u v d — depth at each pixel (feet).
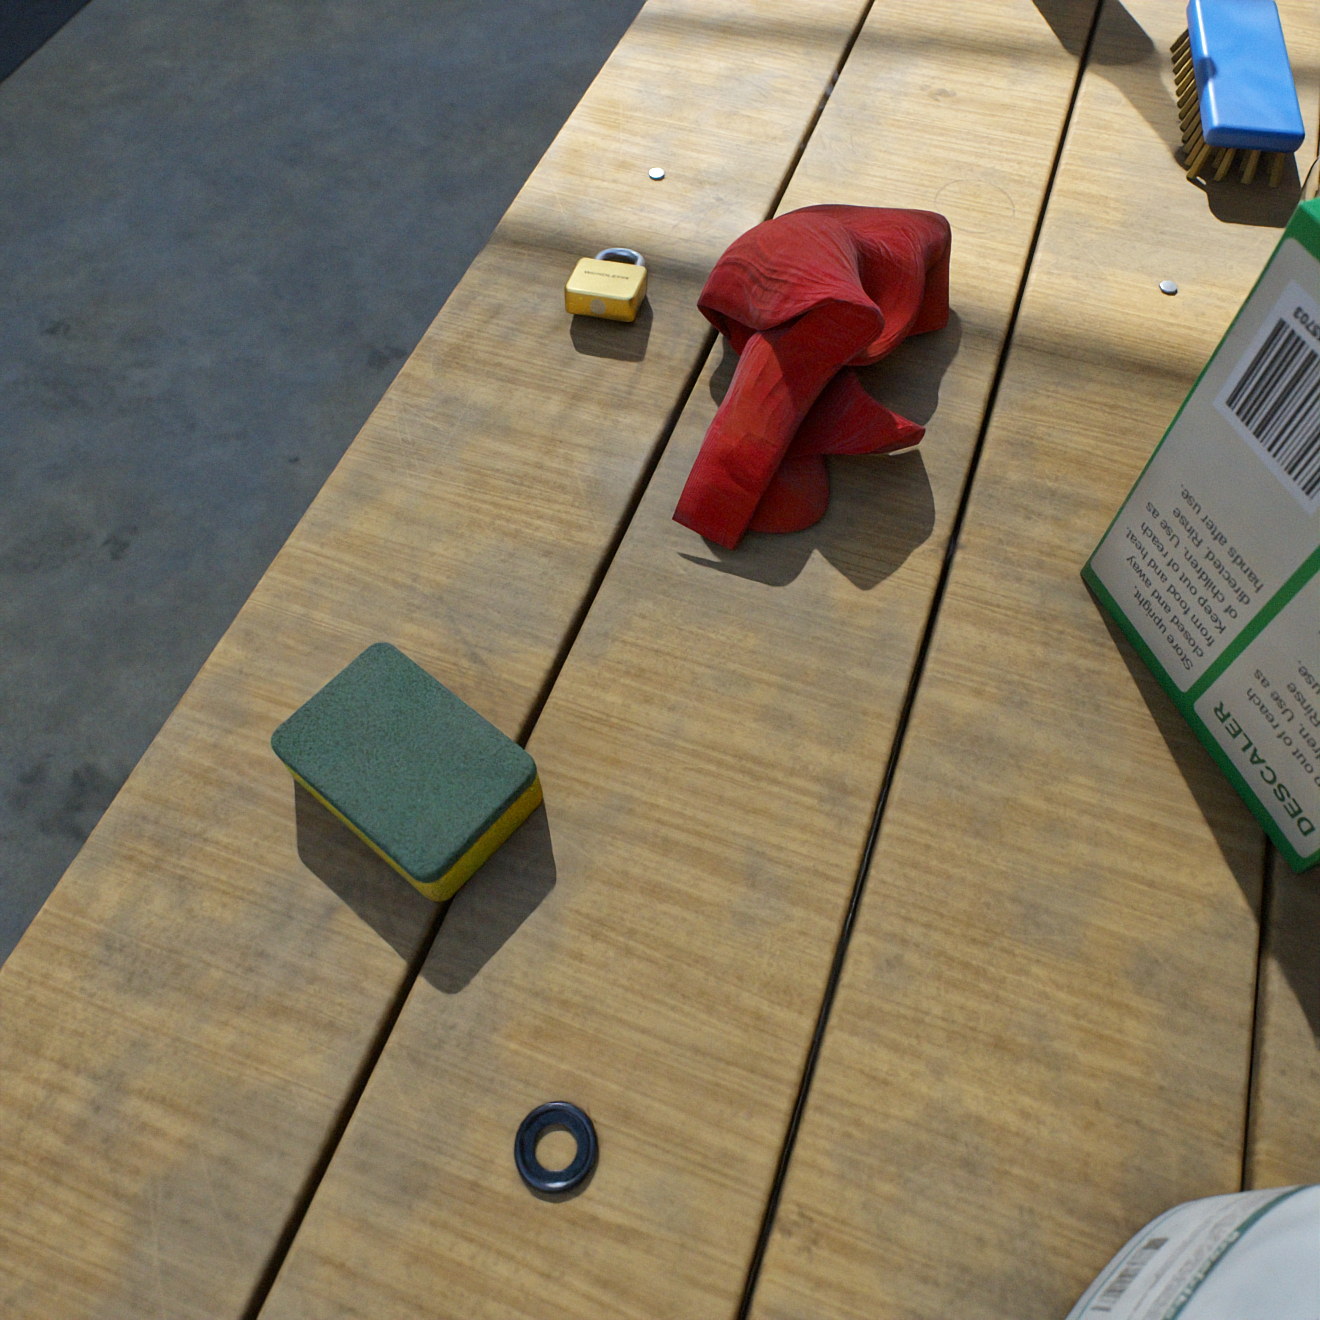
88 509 5.451
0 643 5.042
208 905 1.370
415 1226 1.182
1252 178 2.087
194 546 5.325
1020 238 2.021
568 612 1.596
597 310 1.868
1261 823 1.408
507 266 1.992
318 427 5.725
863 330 1.594
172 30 7.700
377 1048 1.299
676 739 1.486
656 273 1.978
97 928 1.356
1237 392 1.213
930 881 1.379
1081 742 1.479
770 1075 1.259
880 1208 1.187
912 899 1.367
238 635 1.579
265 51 7.554
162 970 1.328
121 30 7.706
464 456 1.754
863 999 1.303
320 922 1.358
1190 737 1.481
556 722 1.501
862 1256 1.163
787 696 1.520
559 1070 1.264
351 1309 1.142
